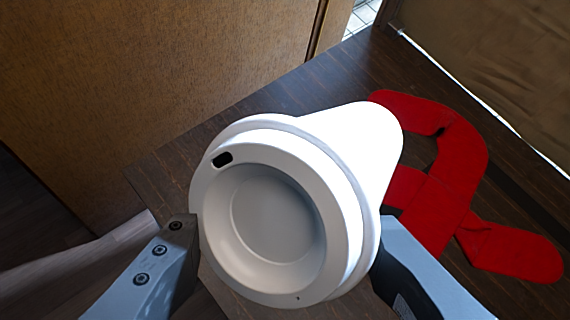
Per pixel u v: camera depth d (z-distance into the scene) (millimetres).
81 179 1005
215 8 859
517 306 600
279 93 730
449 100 774
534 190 701
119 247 1314
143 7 733
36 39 643
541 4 604
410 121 735
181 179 627
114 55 774
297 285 156
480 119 762
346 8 1250
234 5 892
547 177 718
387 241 157
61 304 1214
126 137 997
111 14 700
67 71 729
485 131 749
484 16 686
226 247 171
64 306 1212
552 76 653
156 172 627
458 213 647
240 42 1011
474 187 686
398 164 689
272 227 160
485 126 755
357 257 148
